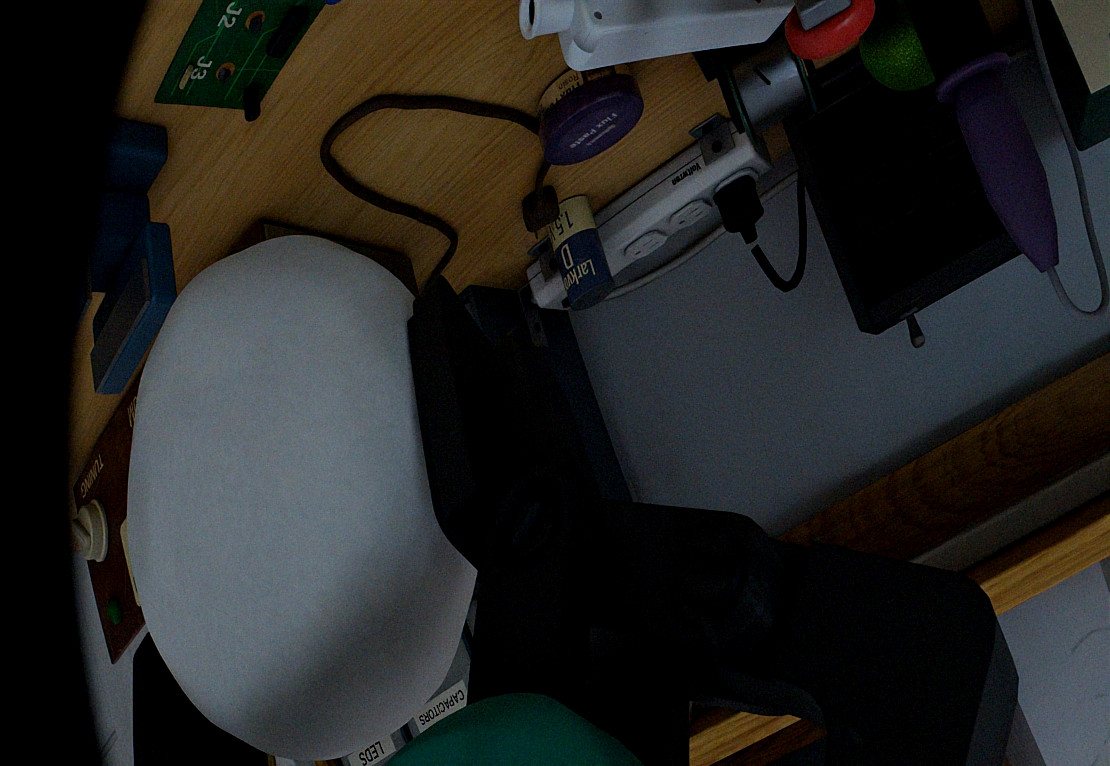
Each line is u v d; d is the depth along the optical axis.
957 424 0.756
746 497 0.754
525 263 0.579
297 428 0.080
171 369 0.071
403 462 0.095
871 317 0.617
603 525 0.086
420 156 0.365
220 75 0.196
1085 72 0.534
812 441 0.753
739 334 0.745
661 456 0.750
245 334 0.077
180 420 0.070
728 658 0.081
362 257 0.100
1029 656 0.771
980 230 0.665
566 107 0.394
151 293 0.179
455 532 0.083
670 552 0.084
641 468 0.750
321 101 0.266
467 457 0.083
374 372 0.091
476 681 0.073
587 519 0.084
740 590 0.080
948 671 0.077
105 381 0.179
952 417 0.756
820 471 0.755
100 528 0.266
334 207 0.338
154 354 0.072
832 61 0.594
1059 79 0.620
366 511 0.088
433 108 0.332
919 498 0.724
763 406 0.750
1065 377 0.722
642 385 0.745
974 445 0.723
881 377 0.752
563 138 0.408
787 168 0.737
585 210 0.542
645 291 0.739
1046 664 0.772
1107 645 0.773
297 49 0.229
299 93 0.250
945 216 0.663
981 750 0.077
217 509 0.071
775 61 0.456
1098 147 0.745
